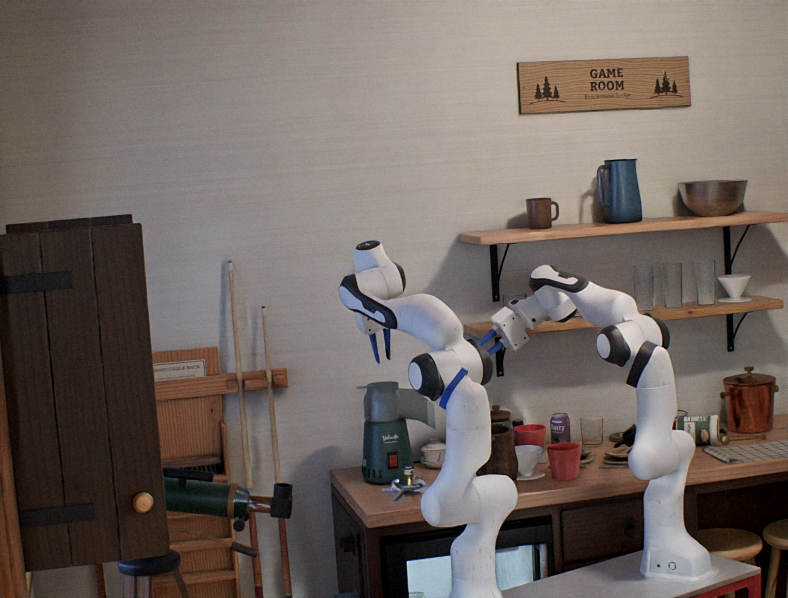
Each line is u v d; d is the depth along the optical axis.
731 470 4.085
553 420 4.437
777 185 4.677
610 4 4.478
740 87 4.610
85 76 4.134
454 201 4.428
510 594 3.614
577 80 4.458
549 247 4.514
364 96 4.330
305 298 4.353
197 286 4.274
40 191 4.139
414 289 4.427
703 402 4.694
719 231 4.644
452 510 3.267
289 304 4.343
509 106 4.437
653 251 4.597
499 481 3.339
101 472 2.172
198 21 4.193
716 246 4.647
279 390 4.363
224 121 4.242
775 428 4.544
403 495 4.023
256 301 4.319
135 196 4.204
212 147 4.241
